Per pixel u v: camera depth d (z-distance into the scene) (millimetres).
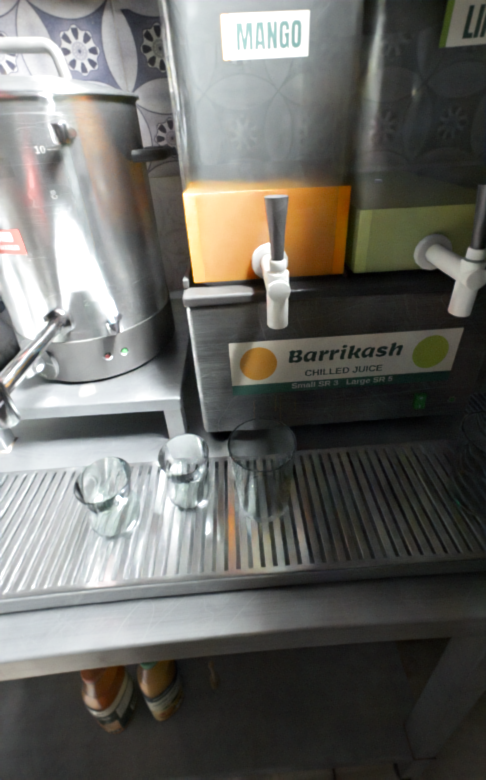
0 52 420
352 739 719
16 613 352
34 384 531
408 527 400
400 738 718
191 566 375
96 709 667
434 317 433
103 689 667
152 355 560
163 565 378
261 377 465
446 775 805
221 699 772
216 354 444
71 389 517
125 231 462
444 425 532
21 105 352
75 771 706
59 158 384
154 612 345
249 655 828
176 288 909
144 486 437
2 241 418
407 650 976
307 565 349
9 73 672
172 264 876
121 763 710
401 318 431
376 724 734
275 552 383
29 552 373
